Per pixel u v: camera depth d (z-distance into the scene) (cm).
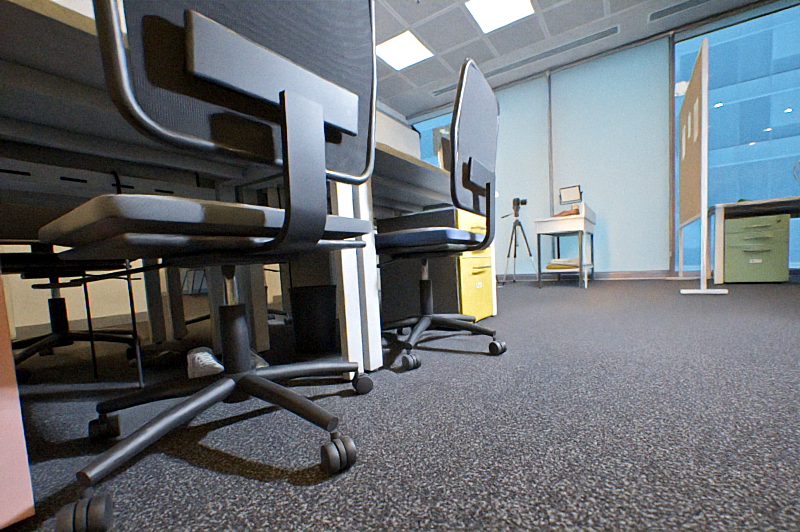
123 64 40.1
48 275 134.5
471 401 83.7
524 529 43.5
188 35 43.2
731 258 309.4
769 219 294.2
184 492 54.4
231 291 71.7
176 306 180.4
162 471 60.6
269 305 340.7
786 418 67.7
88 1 243.7
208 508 50.4
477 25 364.5
